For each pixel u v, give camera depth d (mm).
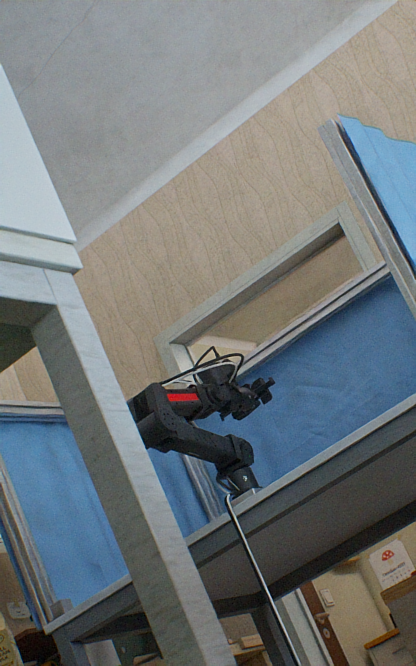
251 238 4729
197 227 4859
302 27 4462
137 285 4990
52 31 3914
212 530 2898
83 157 4627
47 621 3155
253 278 4700
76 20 3915
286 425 3884
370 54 4517
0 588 4560
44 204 1401
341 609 6325
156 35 4152
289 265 4694
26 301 1315
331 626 6110
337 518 3347
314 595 6139
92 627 3082
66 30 3938
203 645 1235
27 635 3852
